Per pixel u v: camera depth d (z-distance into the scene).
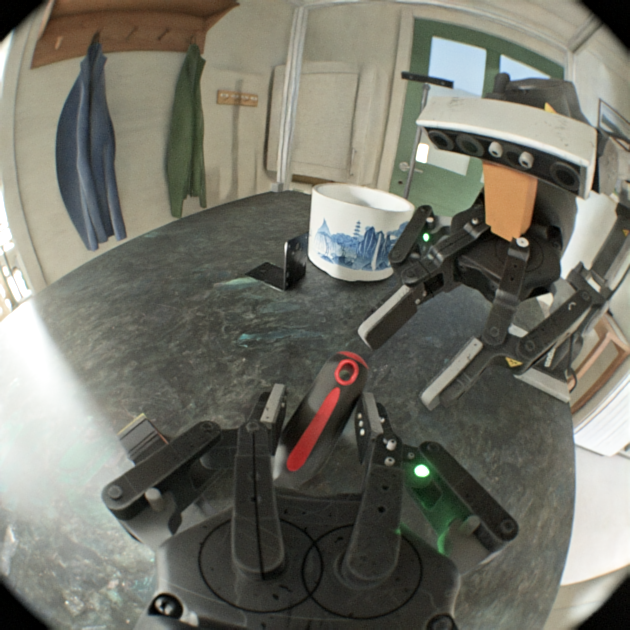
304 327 0.346
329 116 1.035
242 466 0.068
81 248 0.674
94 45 0.206
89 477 0.139
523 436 0.218
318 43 0.922
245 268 0.452
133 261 0.447
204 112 0.865
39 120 0.256
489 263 0.114
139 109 0.595
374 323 0.133
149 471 0.060
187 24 0.437
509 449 0.207
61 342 0.254
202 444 0.080
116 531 0.110
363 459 0.104
